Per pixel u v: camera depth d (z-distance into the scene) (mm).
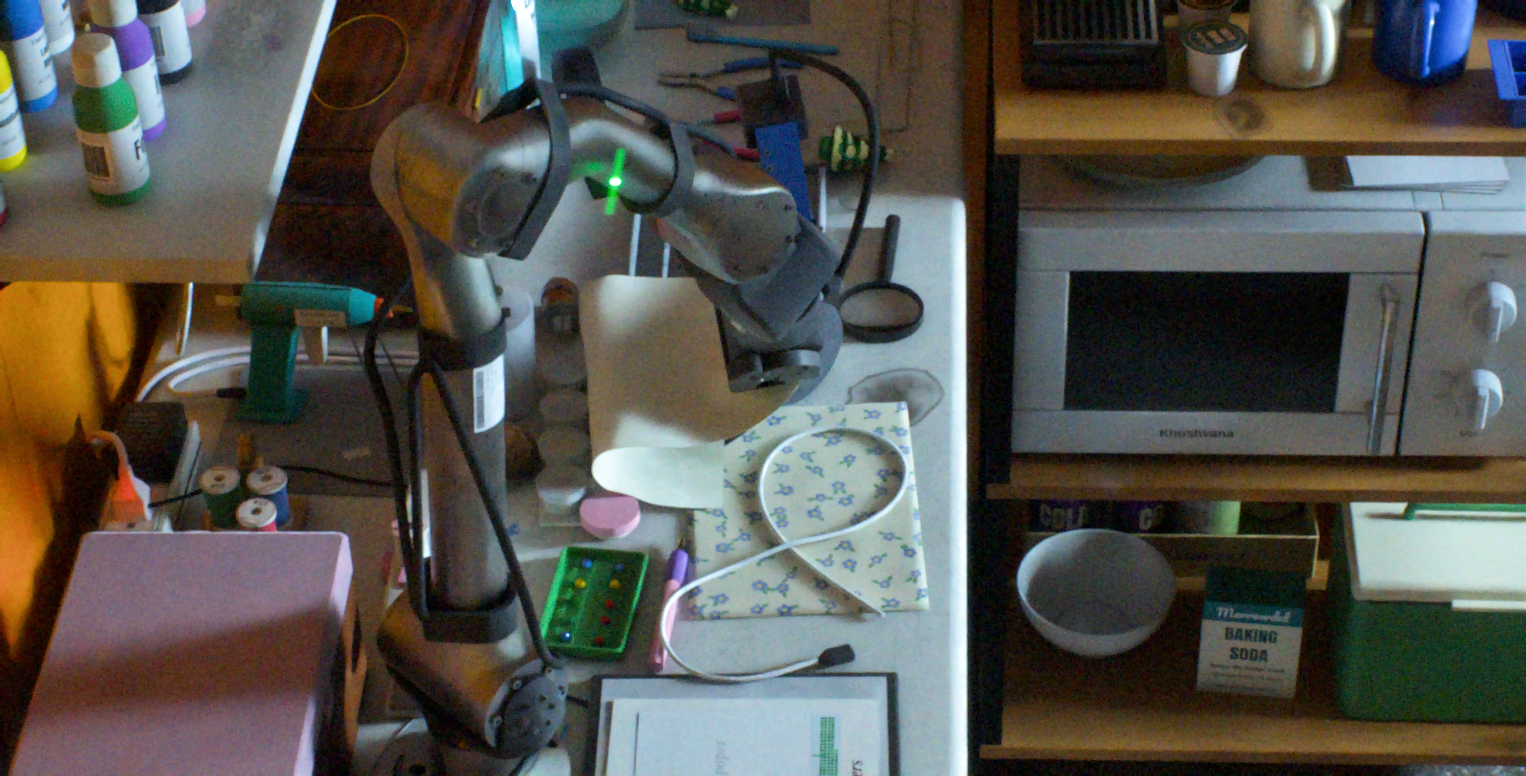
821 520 2133
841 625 2053
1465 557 2744
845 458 2183
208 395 2241
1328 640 2916
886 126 2509
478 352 1718
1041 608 2927
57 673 1856
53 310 2098
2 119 1751
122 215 1736
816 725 1970
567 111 1689
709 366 2202
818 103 2538
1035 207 2499
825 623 2055
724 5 2631
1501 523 2778
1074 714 2849
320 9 1901
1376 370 2500
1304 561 2969
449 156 1641
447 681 1848
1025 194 2508
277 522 2117
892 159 2448
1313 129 2386
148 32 1763
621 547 2119
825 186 2426
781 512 2141
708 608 2067
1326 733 2821
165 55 1824
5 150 1763
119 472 2083
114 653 1868
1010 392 2553
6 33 1781
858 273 2355
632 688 2002
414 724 1991
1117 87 2438
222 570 1924
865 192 1909
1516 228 2458
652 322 2248
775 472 2175
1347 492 2603
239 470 2121
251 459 2114
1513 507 2767
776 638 2045
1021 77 2432
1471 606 2717
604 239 2398
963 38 2625
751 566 2099
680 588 2068
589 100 1714
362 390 2257
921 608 2062
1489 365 2542
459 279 1703
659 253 2374
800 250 1880
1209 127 2392
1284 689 2851
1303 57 2406
